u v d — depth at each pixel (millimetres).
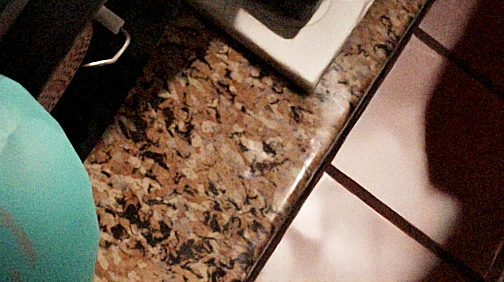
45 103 409
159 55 738
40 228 91
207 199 708
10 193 90
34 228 90
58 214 92
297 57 749
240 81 744
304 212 737
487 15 828
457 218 761
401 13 793
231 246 701
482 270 751
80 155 459
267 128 736
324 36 760
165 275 684
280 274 717
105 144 706
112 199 694
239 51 752
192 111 728
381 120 775
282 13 759
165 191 704
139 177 703
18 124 93
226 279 692
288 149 734
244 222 708
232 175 718
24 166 91
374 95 781
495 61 815
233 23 748
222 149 723
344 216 742
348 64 768
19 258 90
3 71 337
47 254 91
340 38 762
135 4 452
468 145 784
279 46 749
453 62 806
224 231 703
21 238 90
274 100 745
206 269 691
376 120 774
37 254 90
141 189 701
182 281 685
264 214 714
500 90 807
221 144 724
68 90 457
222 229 703
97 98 461
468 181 773
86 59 456
